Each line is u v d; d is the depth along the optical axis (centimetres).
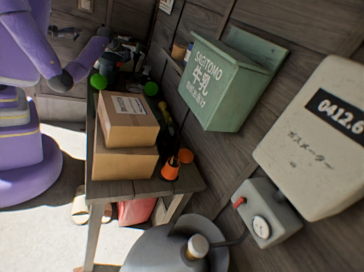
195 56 62.5
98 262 99.6
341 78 28.6
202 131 81.0
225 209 66.7
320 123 30.8
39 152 109.1
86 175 58.7
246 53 58.3
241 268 58.8
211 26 78.9
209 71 55.1
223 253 50.3
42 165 112.6
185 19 99.6
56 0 119.7
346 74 28.1
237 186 60.7
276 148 37.5
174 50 81.3
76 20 129.9
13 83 77.0
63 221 109.1
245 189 47.7
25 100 99.5
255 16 58.2
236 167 62.8
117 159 55.2
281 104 49.3
